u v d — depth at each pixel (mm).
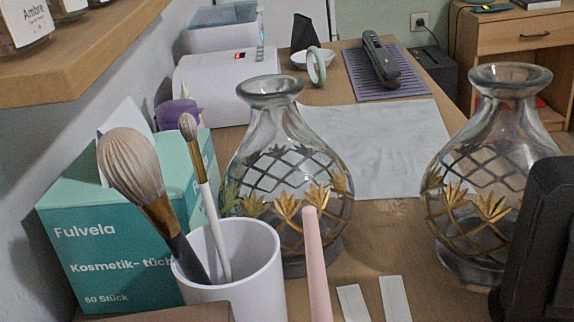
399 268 433
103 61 292
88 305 422
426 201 402
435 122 678
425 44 2325
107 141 273
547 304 308
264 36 1600
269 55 768
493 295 367
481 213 360
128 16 349
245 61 754
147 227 377
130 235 382
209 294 304
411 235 471
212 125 745
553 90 2198
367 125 695
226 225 366
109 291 413
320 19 1580
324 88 847
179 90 732
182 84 641
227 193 417
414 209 508
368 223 496
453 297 397
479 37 1913
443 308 388
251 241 370
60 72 243
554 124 2155
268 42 1610
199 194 409
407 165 584
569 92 2073
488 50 1941
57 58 261
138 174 278
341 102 783
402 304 395
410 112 716
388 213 507
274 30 1592
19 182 395
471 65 2017
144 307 421
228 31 882
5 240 369
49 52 276
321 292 236
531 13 1867
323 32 1601
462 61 2118
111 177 276
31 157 417
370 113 730
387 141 645
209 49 897
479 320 374
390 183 553
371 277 428
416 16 2248
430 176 404
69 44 288
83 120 525
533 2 1873
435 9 2246
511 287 331
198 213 401
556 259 292
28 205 404
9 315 363
